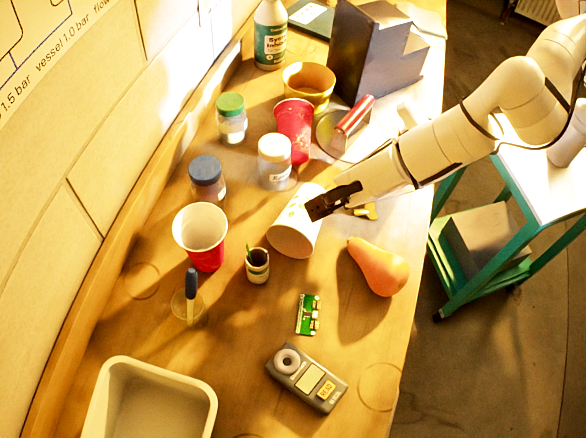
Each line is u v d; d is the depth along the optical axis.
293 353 0.579
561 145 0.948
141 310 0.624
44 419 0.474
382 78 0.836
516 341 1.546
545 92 0.376
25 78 0.336
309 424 0.556
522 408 1.398
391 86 0.885
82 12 0.382
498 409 1.399
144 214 0.687
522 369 1.483
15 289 0.413
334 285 0.669
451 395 1.430
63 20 0.357
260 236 0.704
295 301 0.651
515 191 0.978
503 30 2.795
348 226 0.725
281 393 0.577
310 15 1.031
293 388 0.557
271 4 0.777
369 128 0.842
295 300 0.652
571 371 1.475
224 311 0.635
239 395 0.571
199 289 0.650
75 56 0.407
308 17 1.025
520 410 1.394
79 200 0.519
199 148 0.792
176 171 0.761
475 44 2.610
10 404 0.418
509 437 1.337
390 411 0.570
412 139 0.493
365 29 0.697
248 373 0.589
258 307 0.642
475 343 1.539
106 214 0.600
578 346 1.535
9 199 0.371
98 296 0.591
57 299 0.512
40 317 0.476
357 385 0.589
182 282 0.654
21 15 0.293
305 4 1.062
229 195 0.741
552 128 0.389
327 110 0.864
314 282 0.669
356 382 0.591
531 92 0.375
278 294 0.655
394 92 0.912
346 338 0.626
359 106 0.775
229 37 0.863
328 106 0.870
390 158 0.506
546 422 1.361
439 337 1.548
